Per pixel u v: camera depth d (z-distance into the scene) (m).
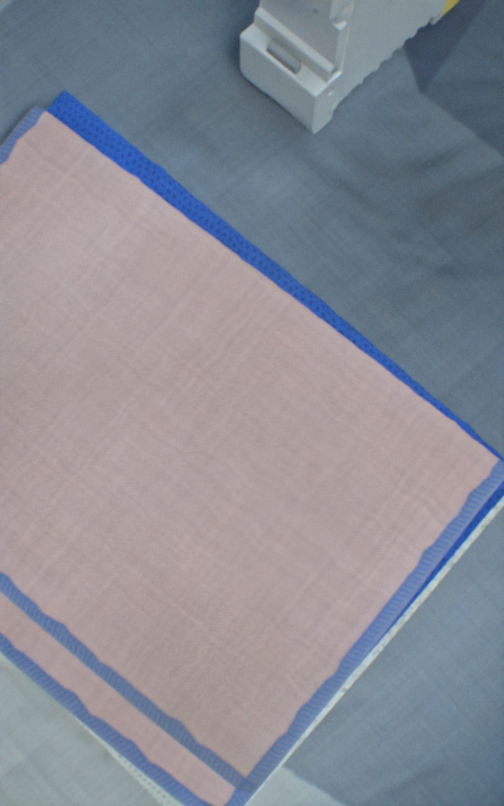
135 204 0.323
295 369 0.314
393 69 0.355
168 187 0.325
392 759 0.302
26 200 0.326
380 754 0.302
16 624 0.298
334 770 0.301
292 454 0.309
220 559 0.302
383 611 0.299
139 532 0.303
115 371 0.314
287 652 0.296
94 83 0.351
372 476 0.308
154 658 0.295
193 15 0.358
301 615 0.298
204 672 0.294
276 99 0.343
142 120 0.348
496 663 0.309
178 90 0.351
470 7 0.362
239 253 0.321
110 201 0.324
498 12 0.361
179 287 0.319
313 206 0.342
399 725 0.304
